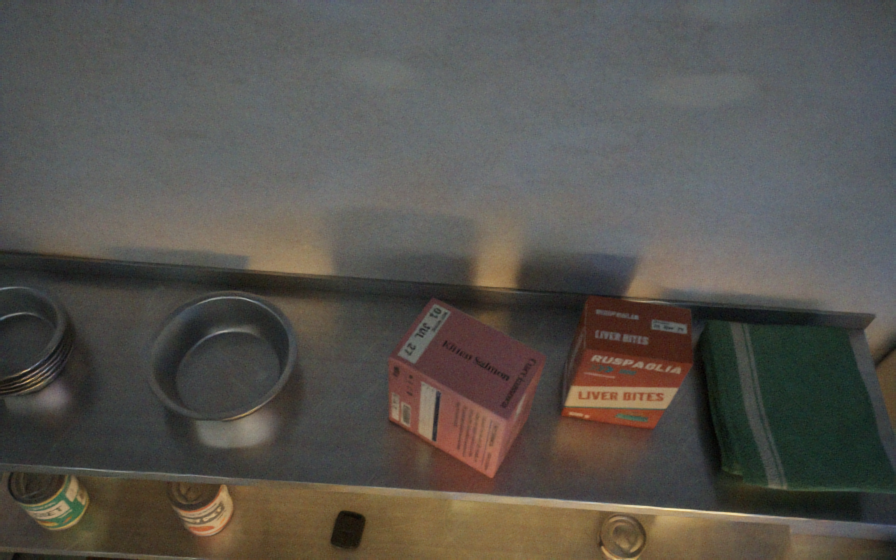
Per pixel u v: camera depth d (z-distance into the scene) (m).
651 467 0.966
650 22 0.725
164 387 0.955
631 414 0.967
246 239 1.011
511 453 0.967
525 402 0.894
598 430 0.989
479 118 0.826
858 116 0.801
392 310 1.072
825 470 0.922
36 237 1.032
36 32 0.772
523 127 0.833
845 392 0.983
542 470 0.957
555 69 0.771
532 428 0.986
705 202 0.911
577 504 0.943
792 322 1.084
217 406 0.983
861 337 1.082
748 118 0.809
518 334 1.060
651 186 0.895
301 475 0.940
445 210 0.945
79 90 0.827
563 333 1.065
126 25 0.759
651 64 0.762
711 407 0.998
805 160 0.852
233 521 1.229
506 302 1.082
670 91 0.786
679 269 1.013
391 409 0.958
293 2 0.728
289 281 1.069
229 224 0.989
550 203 0.926
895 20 0.712
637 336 0.878
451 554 1.216
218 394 0.992
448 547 1.222
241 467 0.942
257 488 1.259
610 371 0.895
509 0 0.714
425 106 0.817
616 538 1.210
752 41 0.736
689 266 1.007
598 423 0.994
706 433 0.994
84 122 0.863
